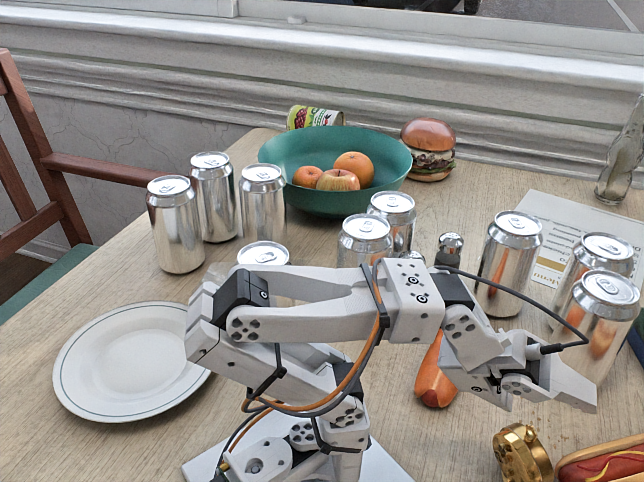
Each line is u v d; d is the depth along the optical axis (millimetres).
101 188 1606
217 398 526
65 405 491
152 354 567
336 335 300
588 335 489
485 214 848
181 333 590
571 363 516
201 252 700
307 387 323
